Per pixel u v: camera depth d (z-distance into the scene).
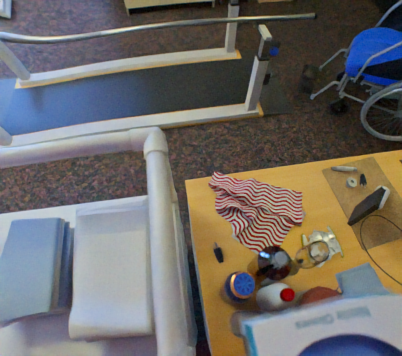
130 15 3.132
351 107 2.335
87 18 3.112
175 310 0.378
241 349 0.659
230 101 2.296
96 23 3.052
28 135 2.072
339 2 3.266
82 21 3.078
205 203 0.868
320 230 0.822
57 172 1.977
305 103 2.343
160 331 0.362
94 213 0.660
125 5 2.991
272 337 0.330
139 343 0.626
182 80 2.430
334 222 0.835
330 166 0.942
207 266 0.768
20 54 2.728
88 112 2.234
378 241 0.797
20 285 0.570
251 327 0.344
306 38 2.887
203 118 2.151
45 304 0.552
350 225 0.820
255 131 2.178
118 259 0.604
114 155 2.055
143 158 2.041
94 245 0.619
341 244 0.799
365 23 3.021
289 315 0.363
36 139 2.049
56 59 2.698
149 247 0.619
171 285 0.393
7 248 0.612
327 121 2.240
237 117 2.207
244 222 0.818
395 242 0.799
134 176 1.960
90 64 2.631
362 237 0.804
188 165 2.010
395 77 1.755
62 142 0.523
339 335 0.356
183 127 2.198
